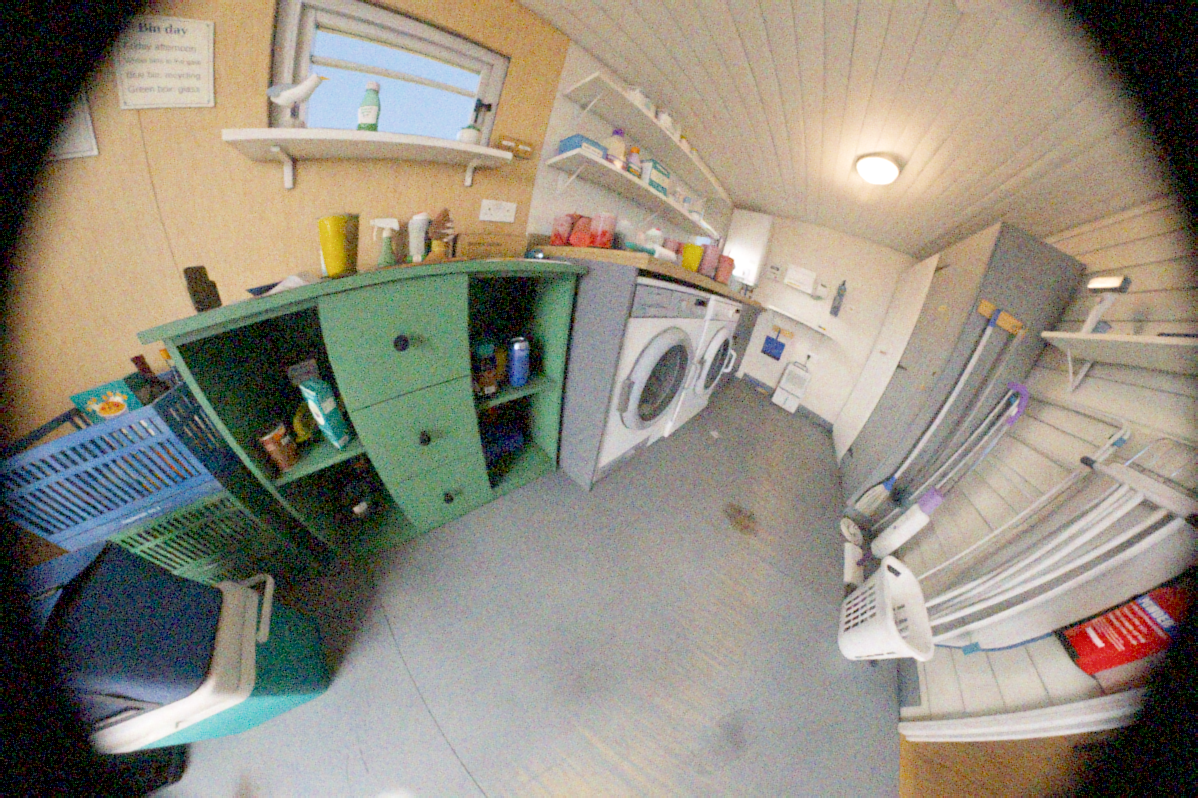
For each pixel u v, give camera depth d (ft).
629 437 3.479
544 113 1.581
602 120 2.051
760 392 8.010
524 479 3.132
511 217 2.343
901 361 2.846
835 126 1.139
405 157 1.036
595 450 2.881
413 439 1.591
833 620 1.546
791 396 6.746
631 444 3.667
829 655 1.160
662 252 2.143
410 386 1.412
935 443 1.727
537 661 1.351
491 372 2.095
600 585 2.197
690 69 1.206
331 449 1.135
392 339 1.163
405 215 1.460
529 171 2.083
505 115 1.359
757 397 7.518
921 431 1.943
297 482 0.965
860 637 1.016
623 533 2.839
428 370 1.480
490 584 1.924
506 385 2.470
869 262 3.917
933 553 1.208
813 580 2.157
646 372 2.592
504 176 1.934
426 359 1.431
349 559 1.310
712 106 1.870
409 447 1.583
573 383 2.798
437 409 1.675
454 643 1.258
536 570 2.211
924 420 1.882
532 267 1.662
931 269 1.777
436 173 1.397
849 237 4.078
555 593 2.027
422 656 1.021
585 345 2.480
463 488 2.240
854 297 4.742
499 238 2.009
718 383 6.075
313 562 0.995
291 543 0.811
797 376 6.491
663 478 3.784
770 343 7.343
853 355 5.347
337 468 1.879
